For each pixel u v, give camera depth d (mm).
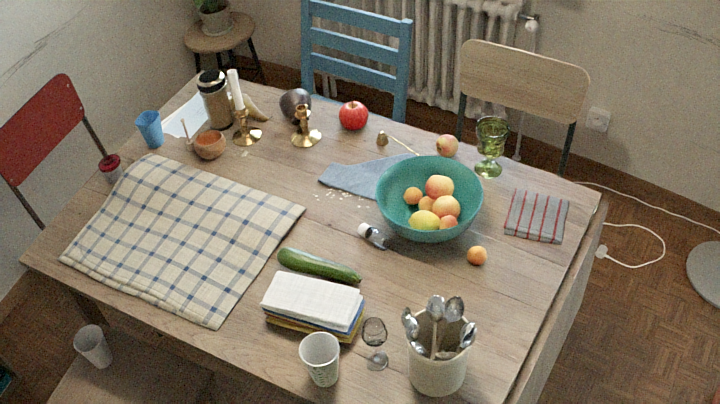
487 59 1868
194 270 1527
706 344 2337
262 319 1473
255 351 1436
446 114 2805
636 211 2626
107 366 1764
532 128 2672
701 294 2421
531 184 1666
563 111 1908
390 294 1504
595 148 2604
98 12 2111
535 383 1639
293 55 2885
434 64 2474
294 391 1392
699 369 2289
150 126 1655
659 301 2420
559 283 1522
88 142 2423
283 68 2969
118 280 1518
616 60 2205
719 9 1830
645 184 2619
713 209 2555
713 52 1979
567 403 2225
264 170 1689
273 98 1831
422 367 1290
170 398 1720
